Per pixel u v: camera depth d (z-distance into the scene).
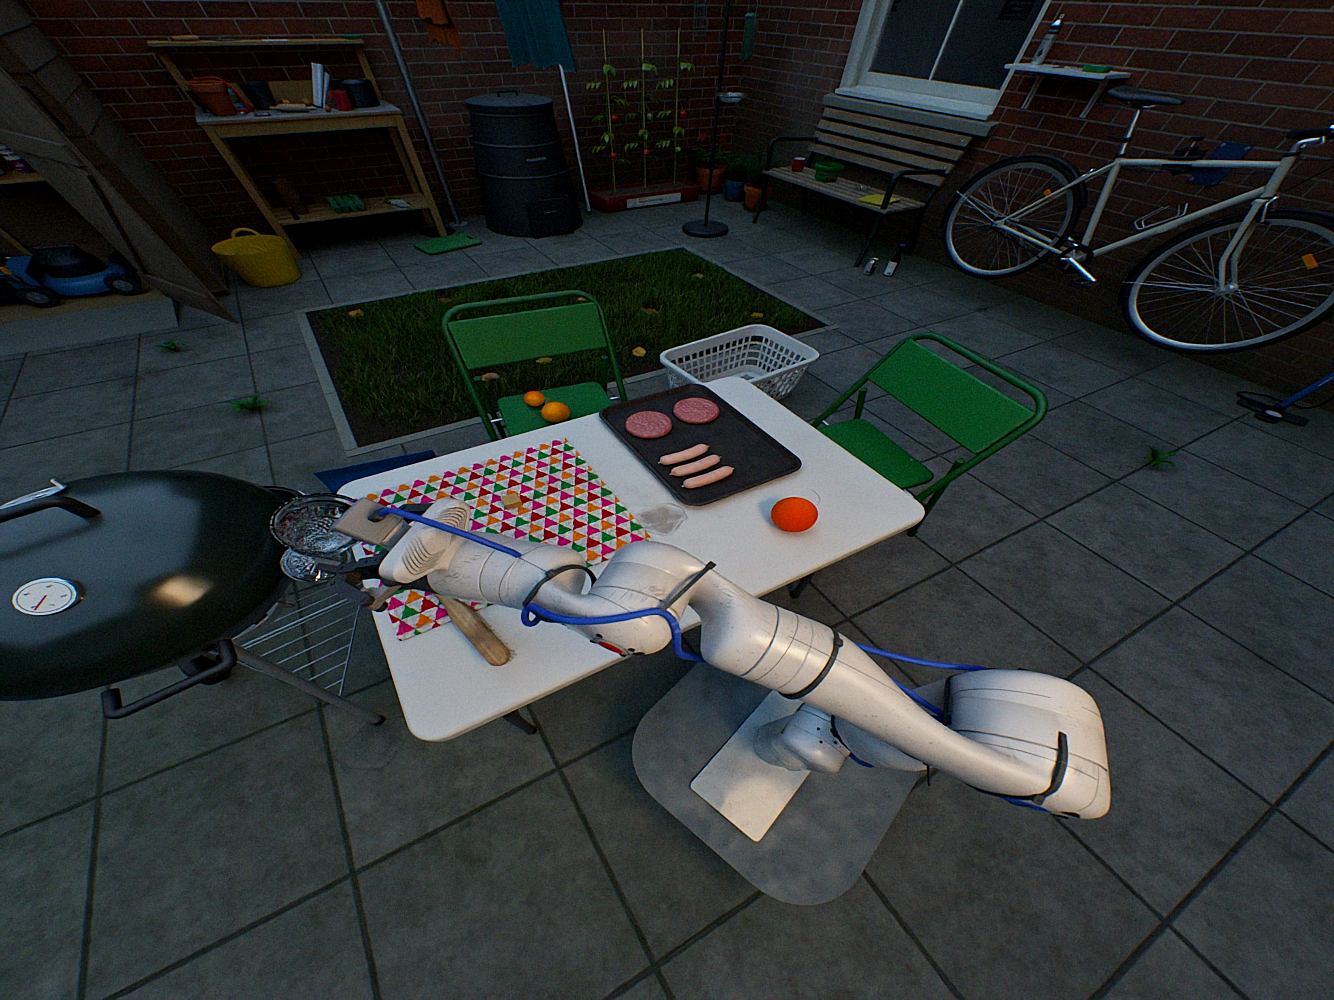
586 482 0.905
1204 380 2.366
